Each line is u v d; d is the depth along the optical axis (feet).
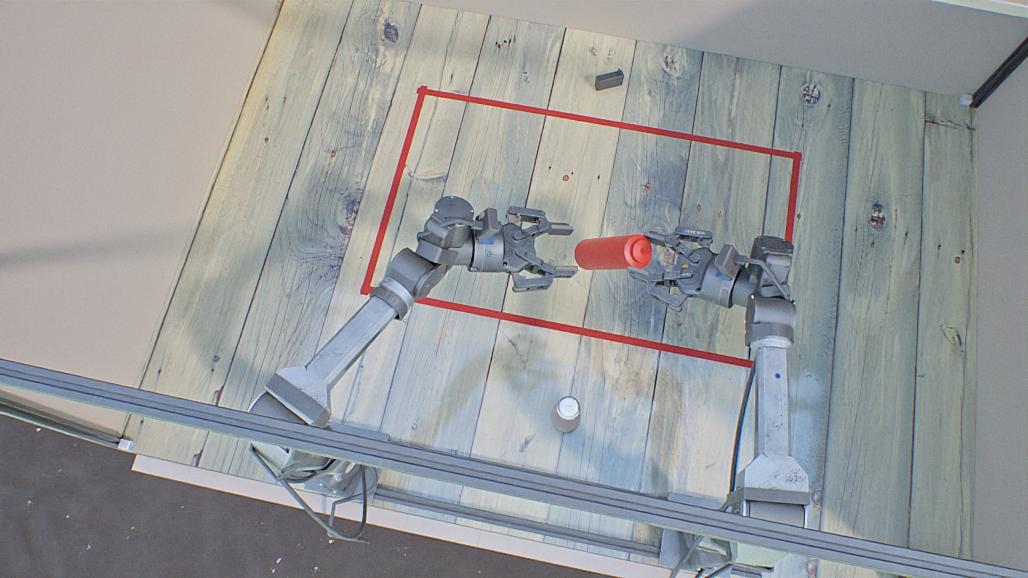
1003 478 4.424
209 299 5.125
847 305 5.102
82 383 2.121
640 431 4.834
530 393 4.914
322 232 5.281
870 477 4.736
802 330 5.046
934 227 5.286
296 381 3.393
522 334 5.042
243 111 5.597
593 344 5.019
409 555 7.031
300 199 5.363
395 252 5.232
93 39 3.903
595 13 5.613
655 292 3.973
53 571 6.979
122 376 4.777
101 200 4.234
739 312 5.088
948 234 5.269
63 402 4.231
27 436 7.385
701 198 5.360
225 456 4.787
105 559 7.016
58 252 3.957
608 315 5.083
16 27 3.373
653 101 5.616
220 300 5.122
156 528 7.107
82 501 7.186
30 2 3.425
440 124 5.556
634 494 2.022
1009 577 1.952
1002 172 5.083
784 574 4.553
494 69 5.708
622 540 4.557
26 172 3.616
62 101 3.767
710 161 5.454
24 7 3.396
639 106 5.602
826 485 4.721
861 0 4.969
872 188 5.384
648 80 5.675
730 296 3.838
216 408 2.098
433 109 5.597
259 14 5.662
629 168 5.437
